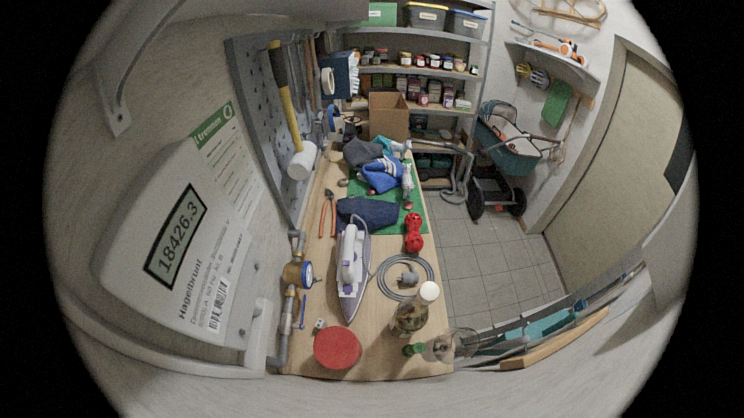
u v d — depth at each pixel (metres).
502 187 1.934
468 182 2.220
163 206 0.116
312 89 0.586
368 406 0.161
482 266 1.509
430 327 0.492
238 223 0.241
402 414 0.124
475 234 1.732
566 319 0.248
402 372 0.409
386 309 0.536
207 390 0.088
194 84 0.177
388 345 0.464
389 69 1.235
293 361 0.422
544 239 1.626
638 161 0.465
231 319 0.202
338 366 0.327
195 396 0.062
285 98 0.360
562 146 1.130
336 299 0.558
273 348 0.373
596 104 0.667
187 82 0.162
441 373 0.396
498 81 1.558
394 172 0.847
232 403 0.085
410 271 0.617
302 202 0.636
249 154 0.352
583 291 0.315
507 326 0.649
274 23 0.346
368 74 1.526
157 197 0.109
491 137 1.537
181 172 0.138
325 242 0.695
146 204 0.096
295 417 0.099
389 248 0.677
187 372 0.100
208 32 0.162
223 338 0.167
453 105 1.558
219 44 0.198
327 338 0.369
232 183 0.301
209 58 0.189
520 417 0.051
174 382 0.062
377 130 0.984
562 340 0.189
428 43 1.379
